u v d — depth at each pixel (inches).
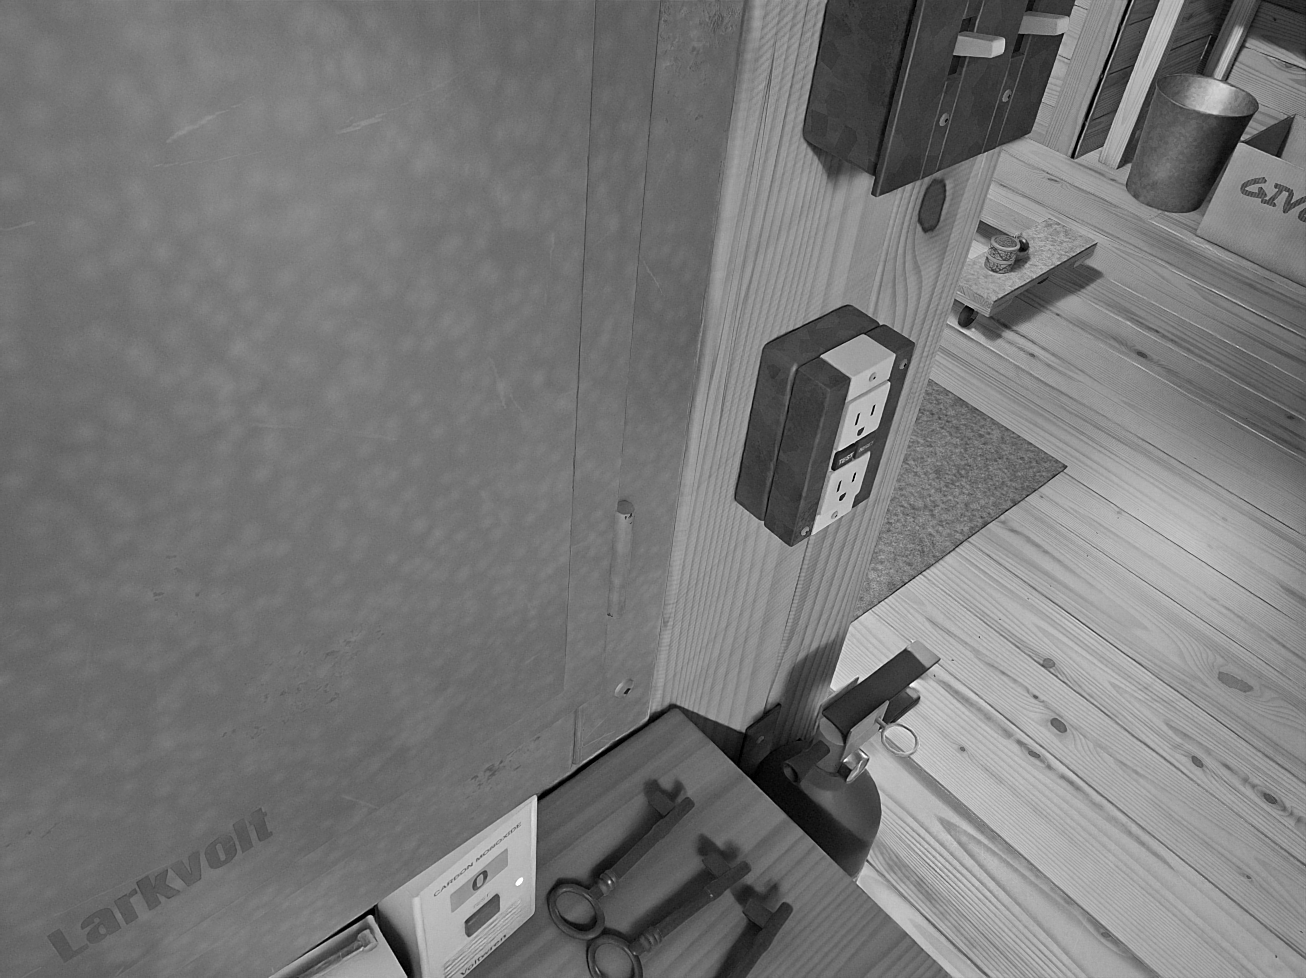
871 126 18.01
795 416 22.42
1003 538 81.93
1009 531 82.54
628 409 12.59
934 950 58.45
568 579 13.36
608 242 10.55
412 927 21.00
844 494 24.55
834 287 23.04
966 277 99.16
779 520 24.27
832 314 23.28
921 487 84.99
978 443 89.50
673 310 12.10
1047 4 18.55
